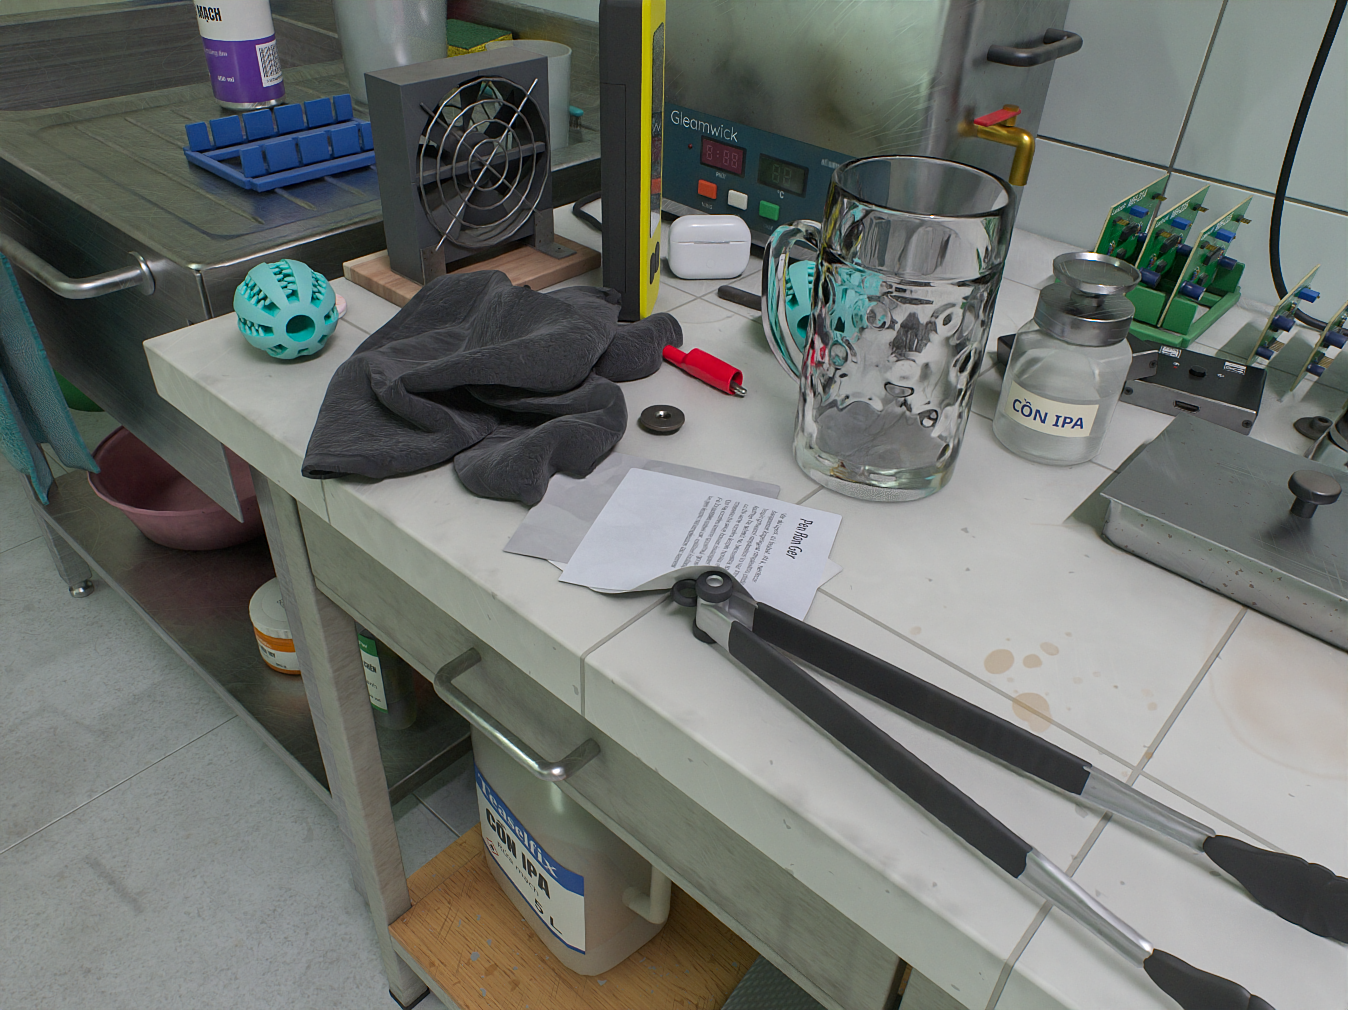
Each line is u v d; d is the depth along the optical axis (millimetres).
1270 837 373
